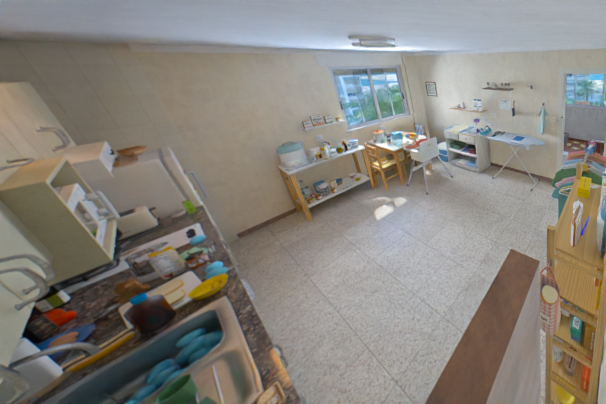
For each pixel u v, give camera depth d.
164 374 0.904
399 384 1.350
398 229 2.603
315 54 2.950
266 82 2.575
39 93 1.576
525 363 0.183
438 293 1.876
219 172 2.336
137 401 0.814
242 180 2.488
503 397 0.139
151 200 1.668
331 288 1.933
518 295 0.167
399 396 1.301
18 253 0.647
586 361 0.947
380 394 1.310
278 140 2.719
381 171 3.271
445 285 1.942
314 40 1.844
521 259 0.197
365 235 2.521
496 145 3.962
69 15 0.824
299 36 1.561
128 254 1.374
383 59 3.785
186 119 2.124
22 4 0.673
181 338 0.992
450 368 0.128
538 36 1.819
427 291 1.894
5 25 0.993
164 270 1.200
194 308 1.068
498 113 3.720
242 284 1.181
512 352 0.147
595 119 4.951
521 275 0.183
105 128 1.792
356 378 1.378
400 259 2.206
